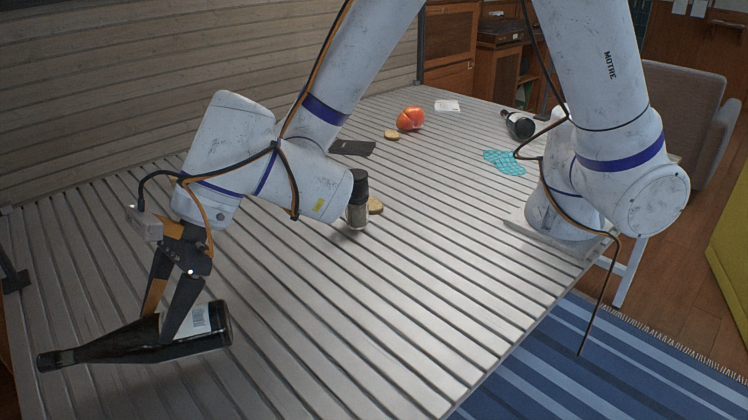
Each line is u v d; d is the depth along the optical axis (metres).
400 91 2.093
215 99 0.590
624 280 1.721
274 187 0.621
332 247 0.985
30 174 1.159
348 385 0.666
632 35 0.584
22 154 1.124
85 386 0.652
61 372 0.678
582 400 1.426
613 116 0.644
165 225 0.580
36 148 1.146
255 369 0.692
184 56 1.354
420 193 1.201
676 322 1.726
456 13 2.553
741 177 1.858
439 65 2.666
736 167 3.062
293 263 0.935
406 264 0.929
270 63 1.585
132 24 1.205
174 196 0.594
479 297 0.837
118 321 0.780
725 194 2.690
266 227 1.064
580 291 1.915
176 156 1.571
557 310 1.810
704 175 2.380
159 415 0.613
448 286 0.866
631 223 0.734
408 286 0.868
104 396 0.637
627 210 0.716
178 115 1.417
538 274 0.904
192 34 1.343
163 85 1.343
